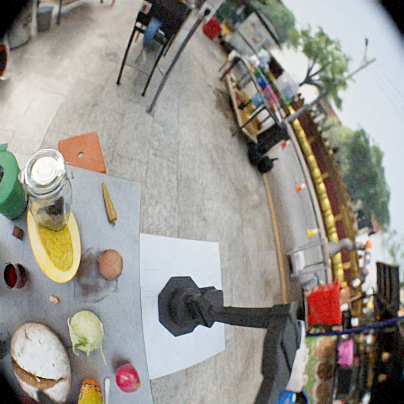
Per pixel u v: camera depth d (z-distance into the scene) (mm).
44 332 165
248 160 2425
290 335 182
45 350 141
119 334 329
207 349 526
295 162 6355
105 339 297
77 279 302
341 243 1739
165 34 831
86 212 372
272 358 147
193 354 482
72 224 291
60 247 249
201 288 599
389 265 919
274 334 172
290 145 7026
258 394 120
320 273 4642
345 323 1631
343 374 774
